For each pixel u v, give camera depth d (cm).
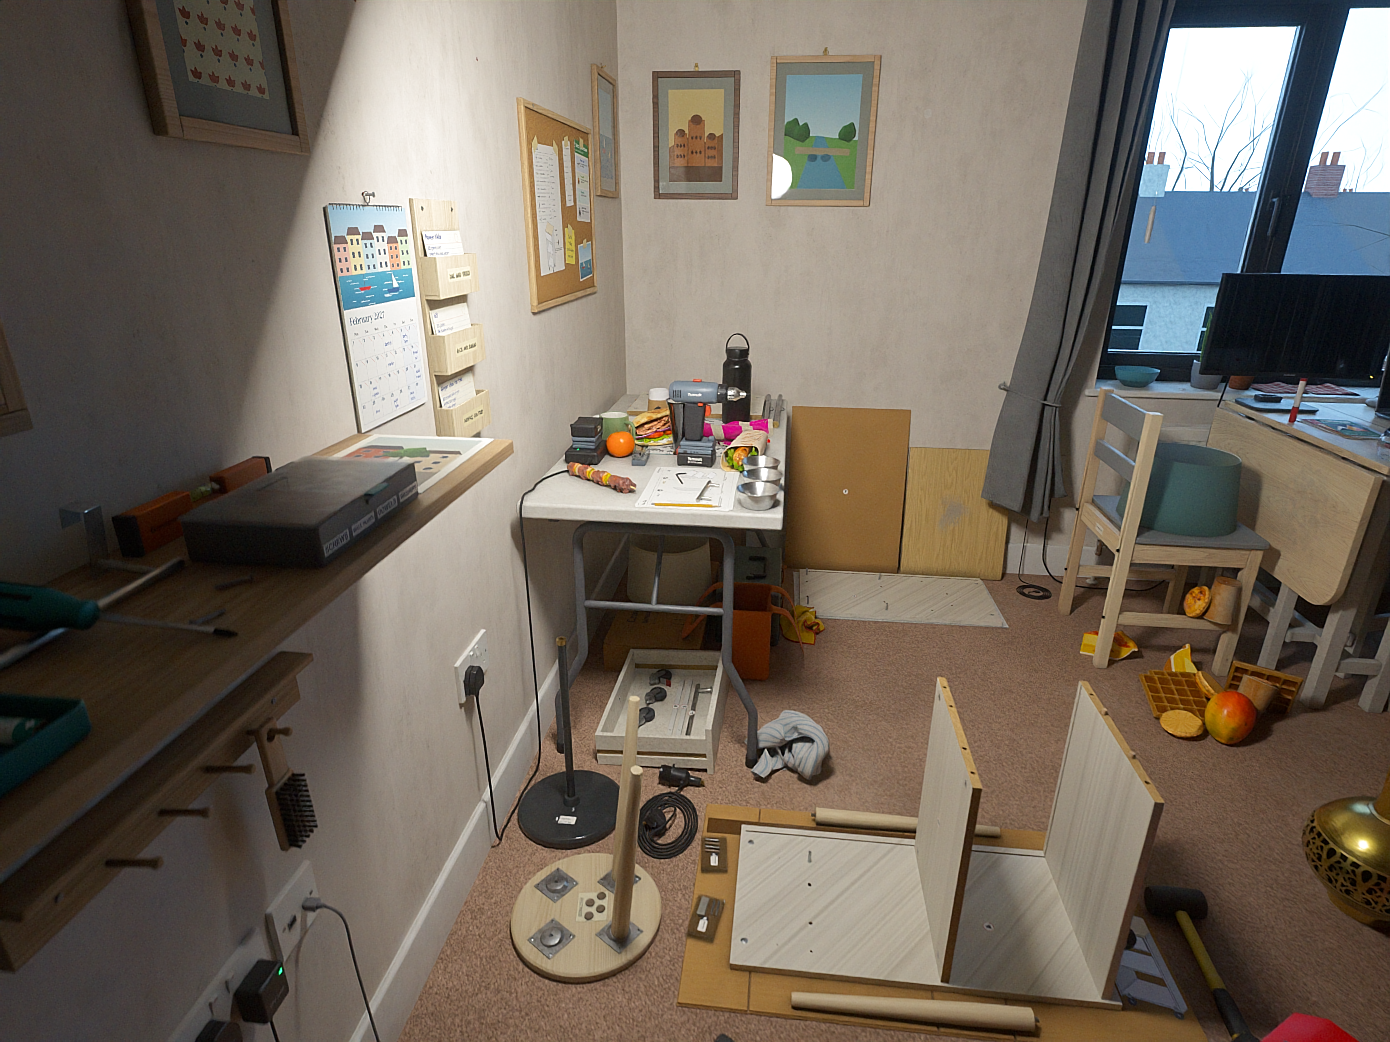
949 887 137.9
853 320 286.6
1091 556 307.2
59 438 67.4
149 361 76.5
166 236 77.8
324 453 103.7
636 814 135.7
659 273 288.4
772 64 258.6
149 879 79.6
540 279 191.9
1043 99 255.0
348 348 110.0
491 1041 133.1
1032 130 258.5
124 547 71.1
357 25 109.4
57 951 69.6
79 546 69.8
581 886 161.5
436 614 144.0
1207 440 276.1
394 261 121.2
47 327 65.8
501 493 174.4
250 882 95.3
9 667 54.0
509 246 172.0
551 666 220.3
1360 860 150.0
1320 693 224.8
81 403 69.3
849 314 286.0
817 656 252.1
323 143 102.8
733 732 214.2
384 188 118.6
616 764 200.6
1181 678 230.8
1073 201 253.7
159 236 77.0
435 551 142.3
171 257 78.6
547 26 190.4
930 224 272.2
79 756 45.1
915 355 288.6
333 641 110.8
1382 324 243.9
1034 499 286.9
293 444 99.6
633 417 250.7
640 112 269.8
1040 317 267.1
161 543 73.7
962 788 132.1
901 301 282.4
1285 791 193.6
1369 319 243.8
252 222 90.1
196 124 78.8
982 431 295.9
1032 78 253.3
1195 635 267.0
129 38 72.5
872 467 302.5
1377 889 147.8
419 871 142.0
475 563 161.4
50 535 67.0
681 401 197.3
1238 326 248.8
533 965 145.0
